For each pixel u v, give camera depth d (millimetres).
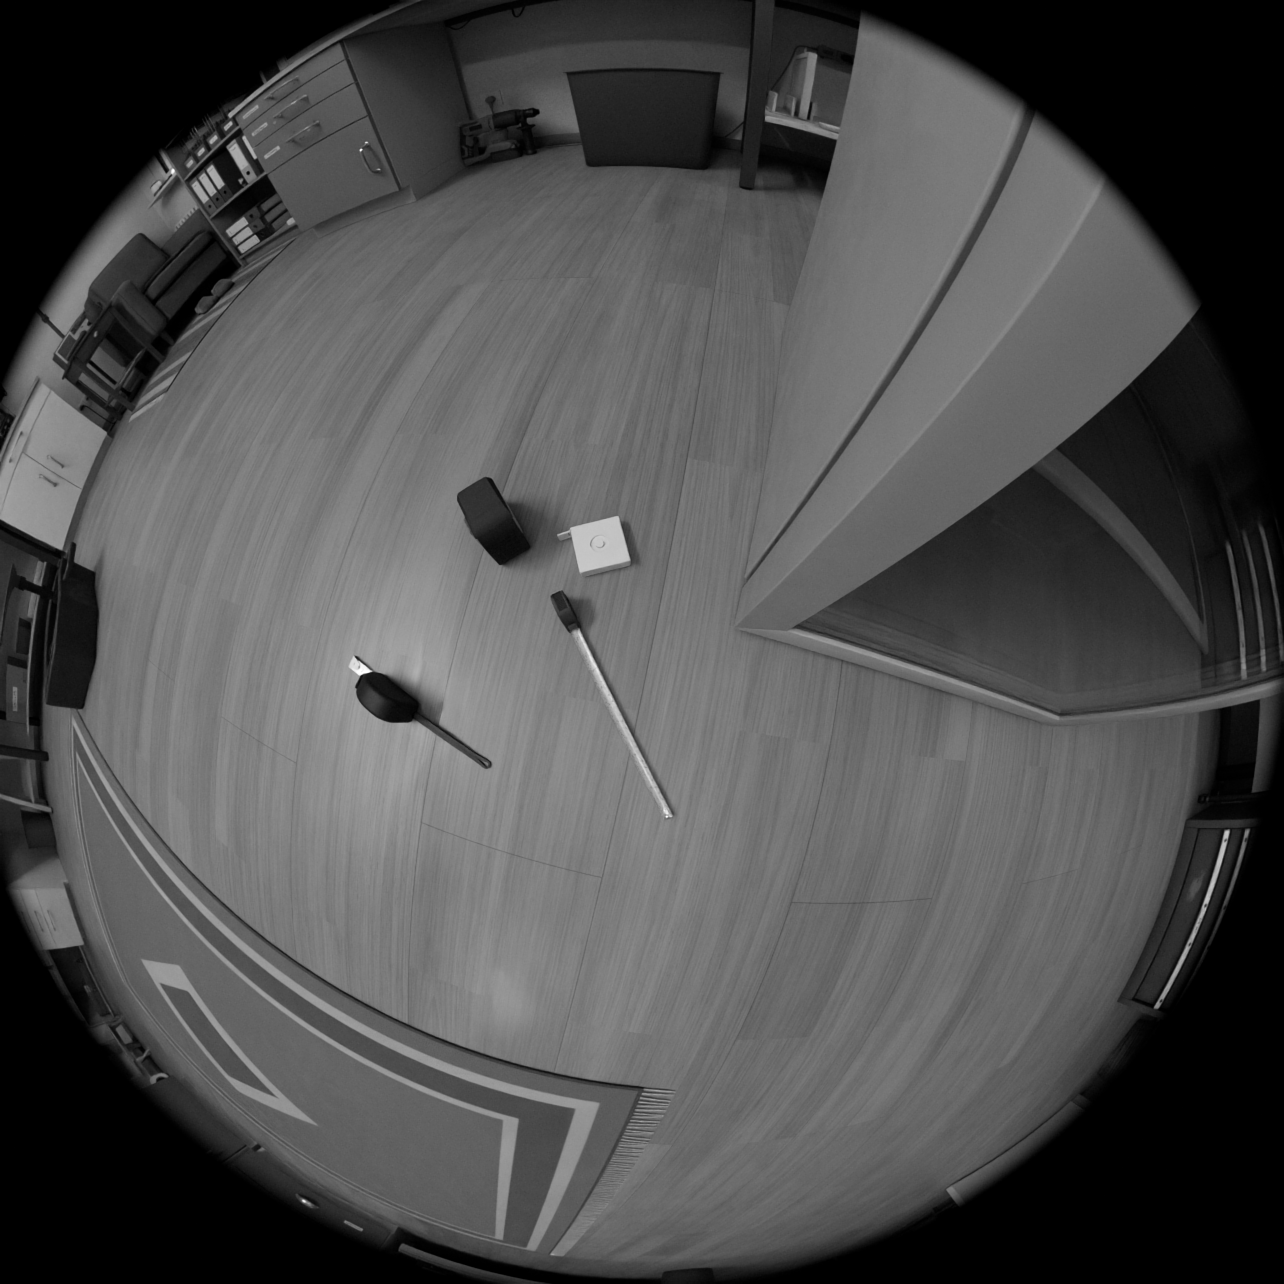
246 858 356
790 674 378
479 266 544
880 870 331
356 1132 218
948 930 302
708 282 499
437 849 359
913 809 341
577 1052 301
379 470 450
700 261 514
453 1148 233
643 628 393
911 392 97
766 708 373
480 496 349
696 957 326
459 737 381
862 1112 229
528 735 379
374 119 304
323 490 452
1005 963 270
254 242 741
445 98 407
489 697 387
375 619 410
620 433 439
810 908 329
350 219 711
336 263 639
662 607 397
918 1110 202
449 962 331
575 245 541
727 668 382
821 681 375
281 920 337
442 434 454
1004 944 280
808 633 330
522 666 392
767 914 331
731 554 404
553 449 438
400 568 420
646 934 334
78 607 391
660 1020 309
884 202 95
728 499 416
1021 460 77
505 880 351
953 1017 262
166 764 386
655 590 400
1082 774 318
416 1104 263
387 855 358
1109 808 294
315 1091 245
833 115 417
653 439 435
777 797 356
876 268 120
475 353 483
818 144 581
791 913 330
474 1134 249
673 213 566
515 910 344
